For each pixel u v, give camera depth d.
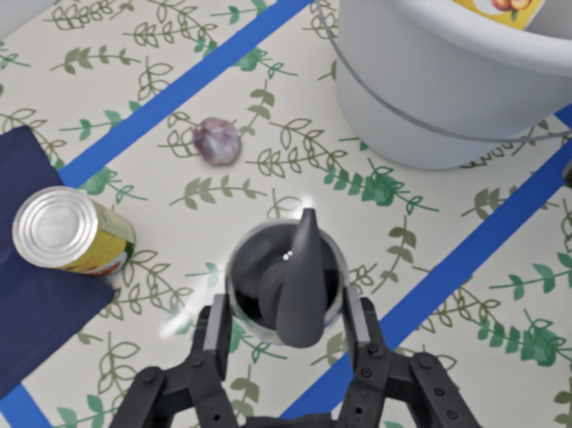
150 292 0.458
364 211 0.479
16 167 0.490
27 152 0.493
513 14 0.350
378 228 0.475
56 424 0.426
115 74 0.521
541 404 0.431
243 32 0.535
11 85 0.517
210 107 0.510
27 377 0.437
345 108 0.470
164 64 0.524
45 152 0.496
